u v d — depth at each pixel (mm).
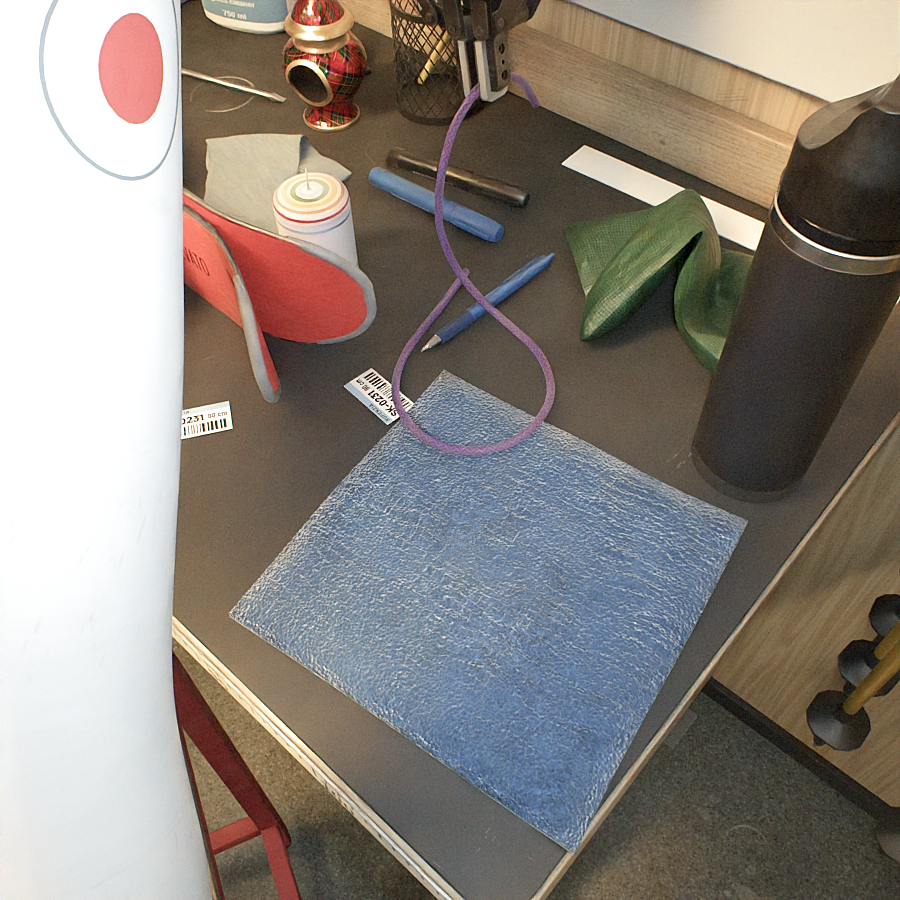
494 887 417
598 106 777
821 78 633
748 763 1335
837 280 401
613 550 523
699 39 679
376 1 885
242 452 579
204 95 844
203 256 601
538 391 607
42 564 202
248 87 836
